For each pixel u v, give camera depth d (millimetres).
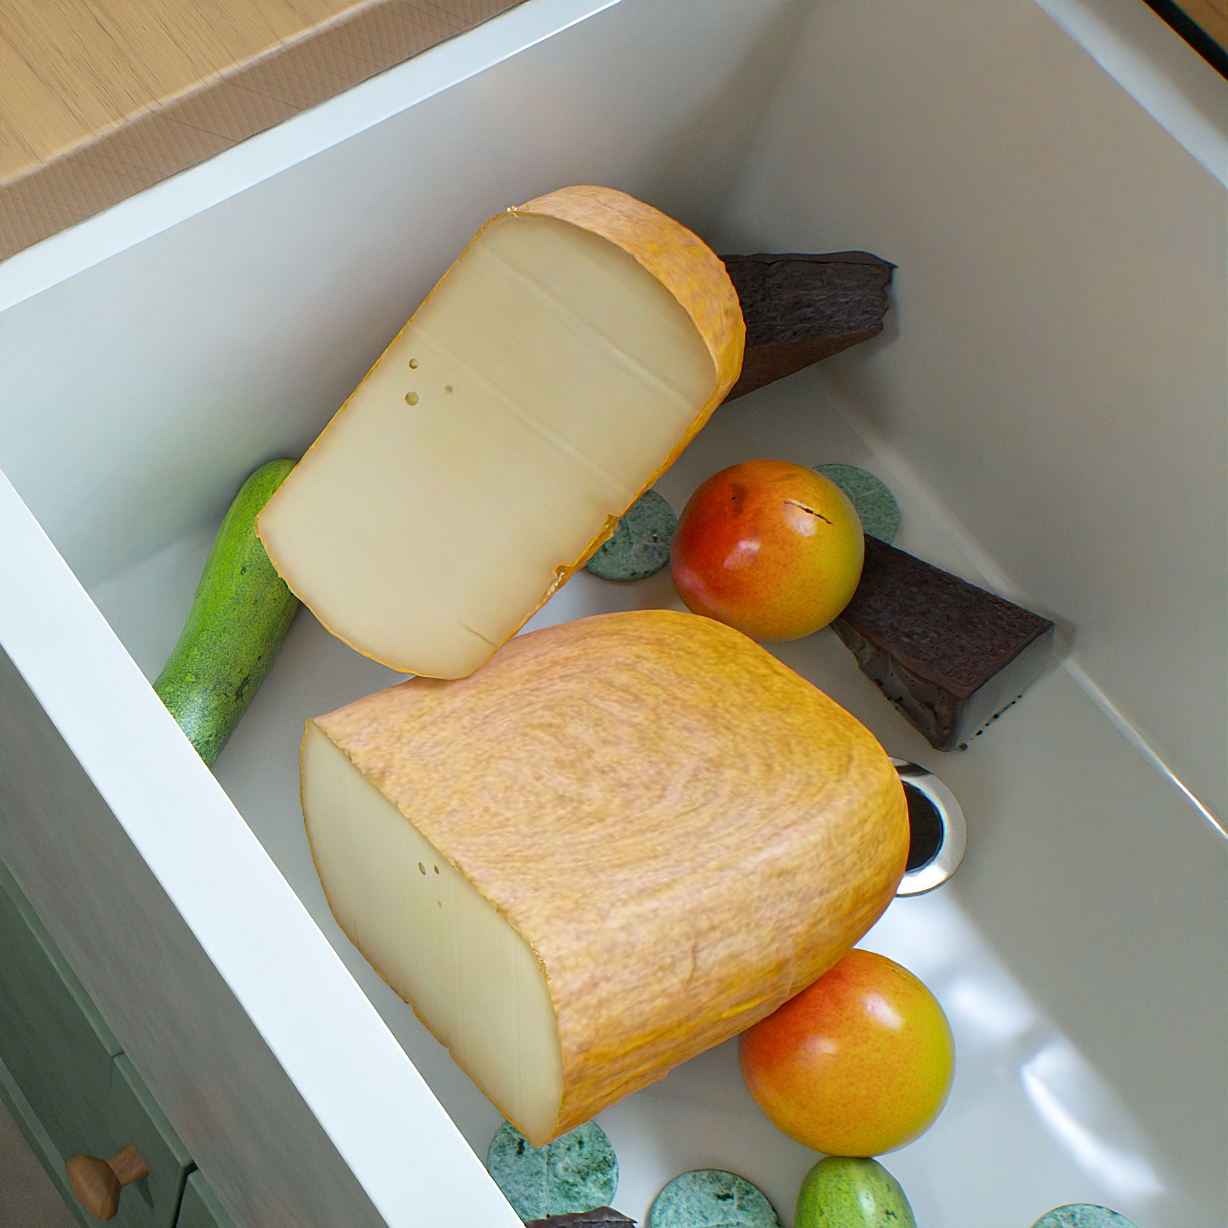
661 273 696
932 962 825
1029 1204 788
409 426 748
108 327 726
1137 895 834
